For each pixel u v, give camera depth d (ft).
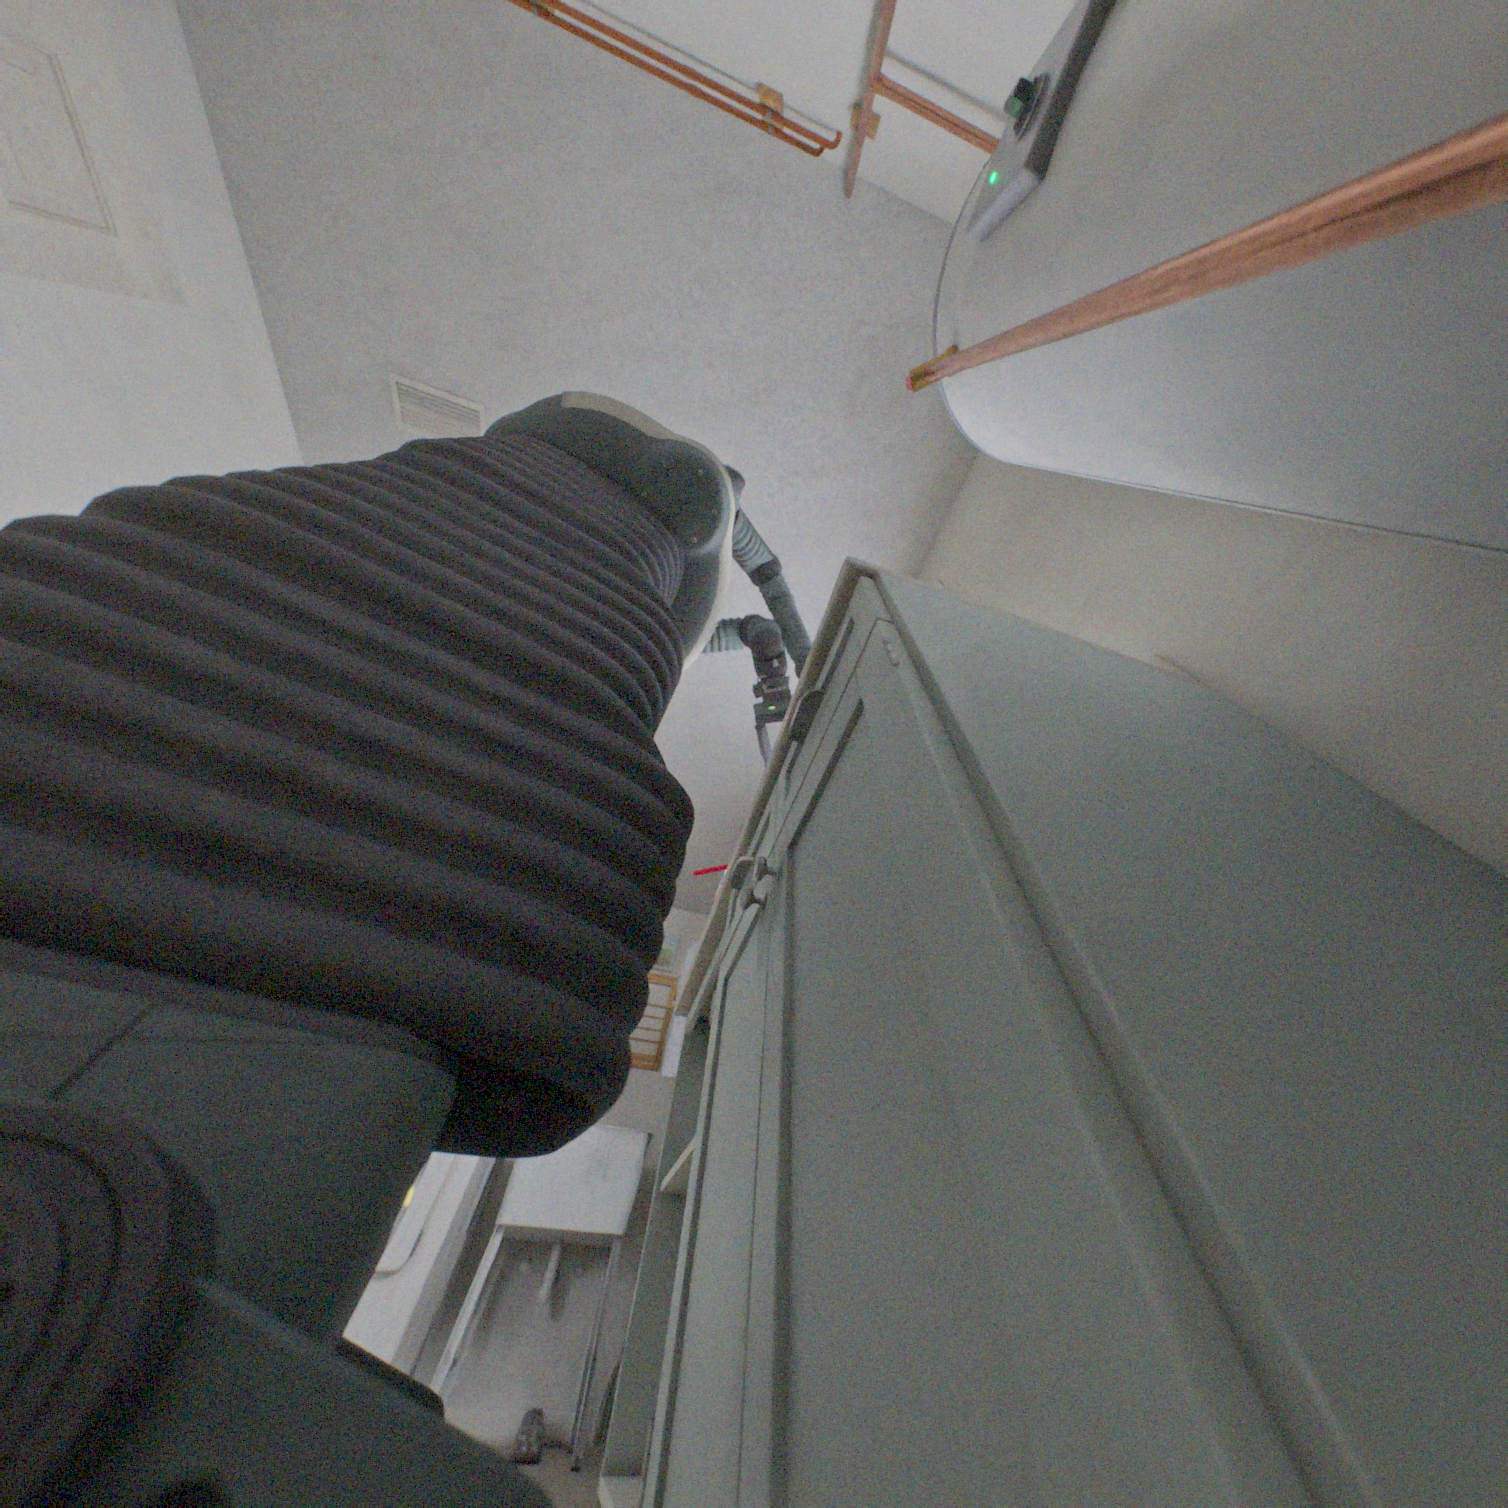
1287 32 0.743
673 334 5.228
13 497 3.872
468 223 4.754
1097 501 3.393
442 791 0.950
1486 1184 0.448
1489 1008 0.707
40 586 0.812
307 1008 0.626
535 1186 6.110
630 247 4.823
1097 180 1.213
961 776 0.824
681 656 2.000
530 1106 1.220
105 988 0.550
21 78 3.076
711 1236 1.533
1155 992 0.510
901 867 0.859
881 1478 0.558
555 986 0.839
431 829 0.856
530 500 1.867
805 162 4.442
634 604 1.840
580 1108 1.167
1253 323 0.906
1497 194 0.456
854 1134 0.827
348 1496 0.342
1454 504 0.815
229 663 0.869
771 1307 0.901
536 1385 6.062
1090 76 1.291
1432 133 0.601
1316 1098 0.465
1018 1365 0.405
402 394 5.621
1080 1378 0.356
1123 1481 0.314
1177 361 1.114
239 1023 0.576
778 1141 1.101
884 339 5.199
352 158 4.513
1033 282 1.578
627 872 1.101
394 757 0.922
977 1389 0.467
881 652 1.322
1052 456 2.137
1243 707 2.082
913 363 5.317
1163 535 2.749
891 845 0.992
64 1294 0.292
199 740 0.759
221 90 4.288
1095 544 3.294
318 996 0.637
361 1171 0.555
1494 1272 0.381
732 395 5.546
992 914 0.588
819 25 2.990
